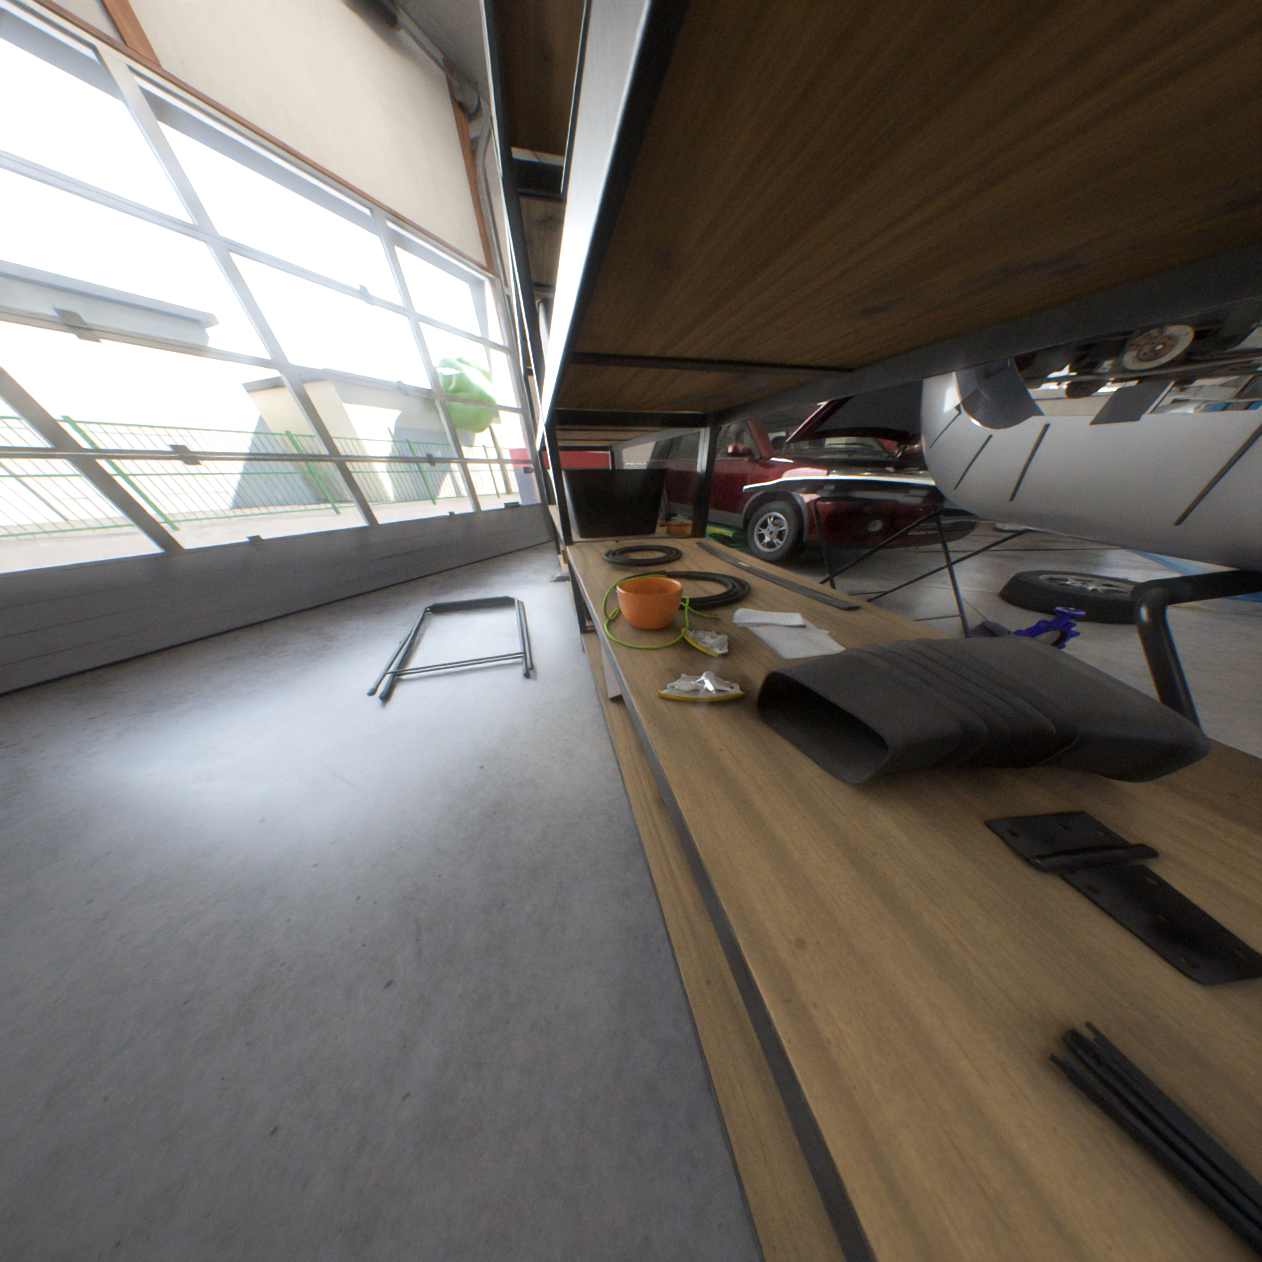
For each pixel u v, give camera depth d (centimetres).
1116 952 20.6
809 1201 36.5
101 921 70.2
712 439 119.2
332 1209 42.5
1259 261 28.9
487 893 74.1
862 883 24.1
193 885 76.1
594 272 24.5
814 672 33.7
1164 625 40.3
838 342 51.0
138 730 122.3
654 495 139.3
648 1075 51.7
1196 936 21.0
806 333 47.4
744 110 17.7
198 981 61.7
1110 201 24.2
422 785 99.8
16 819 91.1
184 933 68.2
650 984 60.8
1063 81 16.6
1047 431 46.8
